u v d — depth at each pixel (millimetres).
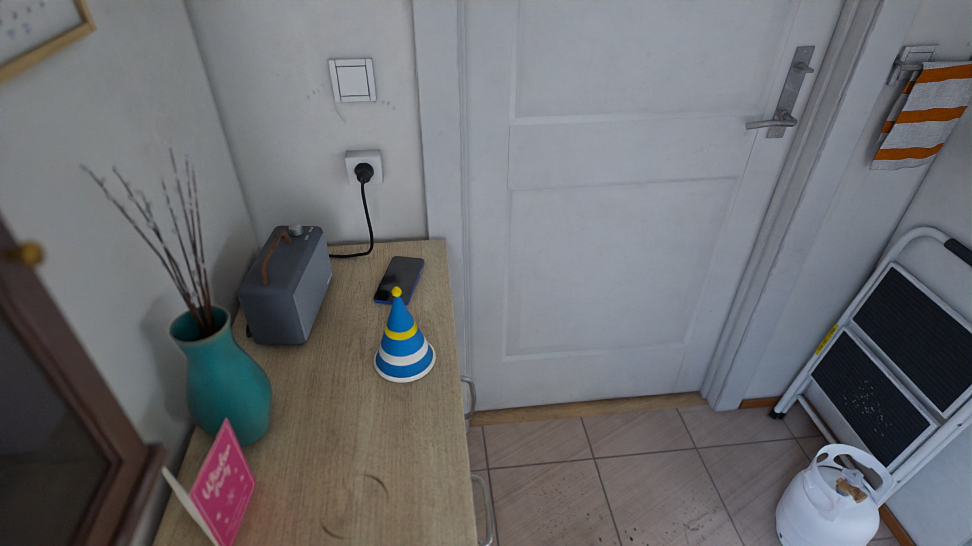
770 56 1219
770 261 1485
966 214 1263
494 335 1637
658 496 1612
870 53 1138
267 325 947
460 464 797
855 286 1576
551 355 1727
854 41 1148
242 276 1145
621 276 1556
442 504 748
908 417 1360
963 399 1238
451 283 1385
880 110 1236
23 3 548
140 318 739
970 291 1266
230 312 1064
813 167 1304
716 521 1552
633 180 1363
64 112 611
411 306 1075
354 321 1041
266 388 798
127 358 702
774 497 1611
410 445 823
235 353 748
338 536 713
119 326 689
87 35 664
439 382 921
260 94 1061
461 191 1241
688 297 1639
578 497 1609
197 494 617
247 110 1076
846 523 1325
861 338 1601
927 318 1327
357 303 1082
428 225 1273
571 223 1424
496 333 1633
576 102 1227
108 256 676
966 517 1313
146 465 504
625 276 1557
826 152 1274
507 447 1744
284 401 888
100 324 651
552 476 1663
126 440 477
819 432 1792
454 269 1359
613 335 1700
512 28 1111
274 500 752
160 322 792
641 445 1752
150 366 757
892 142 1222
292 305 921
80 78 644
